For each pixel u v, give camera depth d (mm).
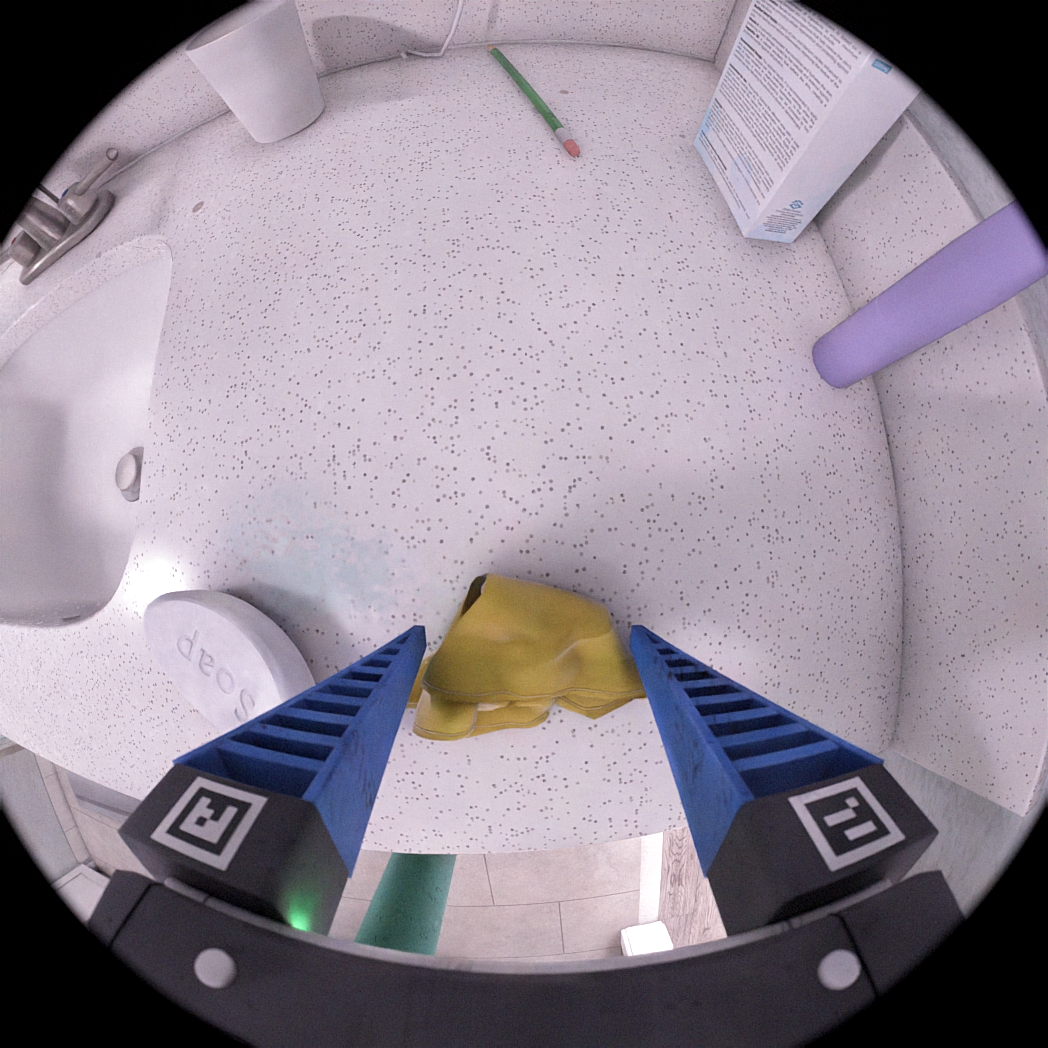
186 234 178
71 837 874
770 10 67
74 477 330
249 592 166
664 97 185
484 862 981
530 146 180
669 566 167
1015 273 54
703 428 171
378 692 103
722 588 167
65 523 325
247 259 175
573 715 164
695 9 139
